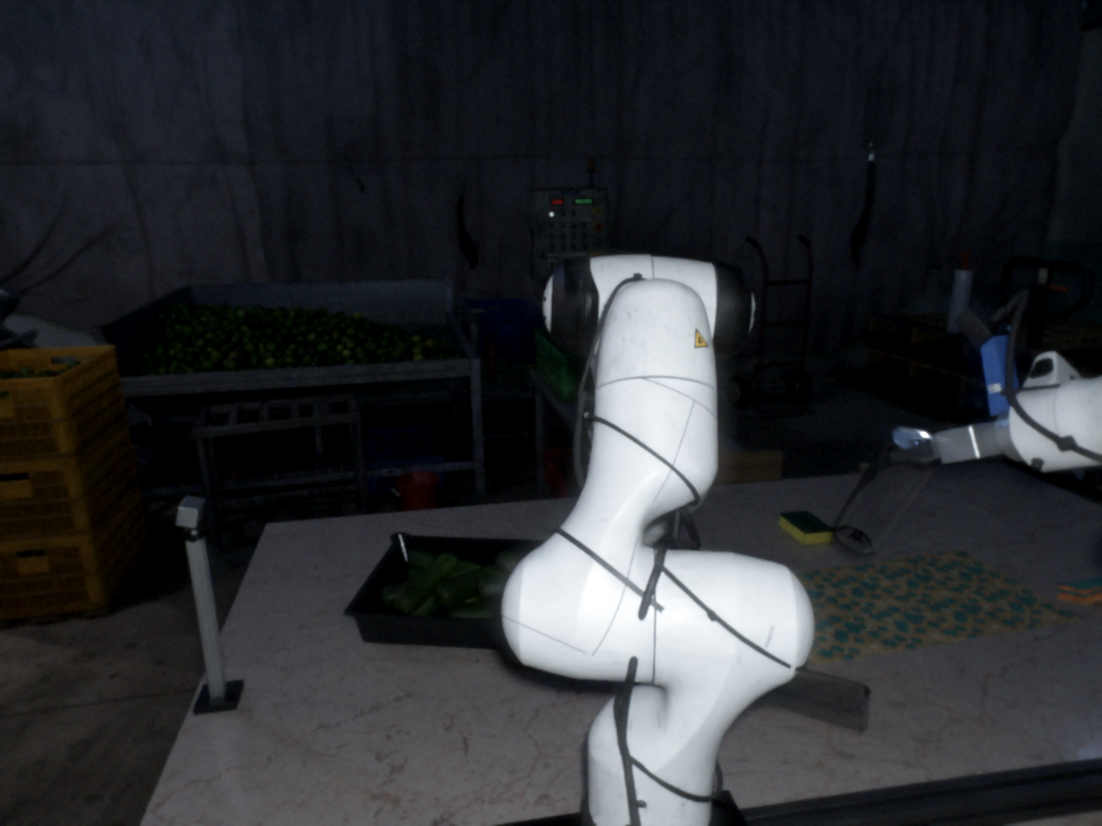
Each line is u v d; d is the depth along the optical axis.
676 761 0.621
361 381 3.716
